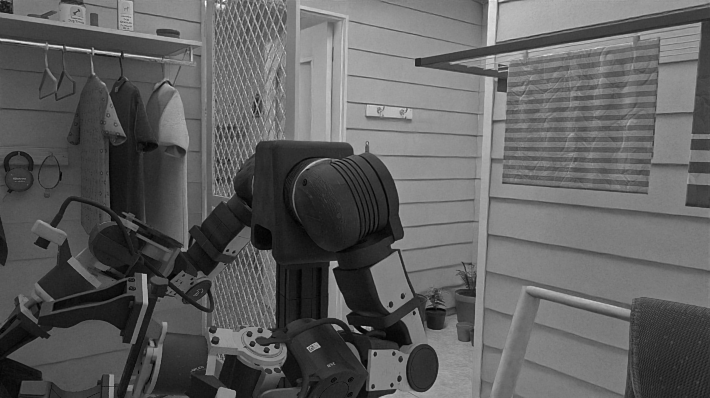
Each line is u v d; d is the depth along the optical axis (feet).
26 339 2.136
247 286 8.300
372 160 2.062
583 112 5.167
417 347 2.128
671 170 5.797
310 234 2.110
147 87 8.687
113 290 1.519
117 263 2.344
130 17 7.514
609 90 4.951
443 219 13.113
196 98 9.181
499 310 7.644
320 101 11.456
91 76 7.209
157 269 2.617
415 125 12.295
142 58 7.489
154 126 7.690
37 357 8.036
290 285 2.484
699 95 3.858
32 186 7.833
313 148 2.396
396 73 11.822
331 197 1.924
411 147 12.280
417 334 2.180
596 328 6.512
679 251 5.743
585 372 6.642
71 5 7.388
